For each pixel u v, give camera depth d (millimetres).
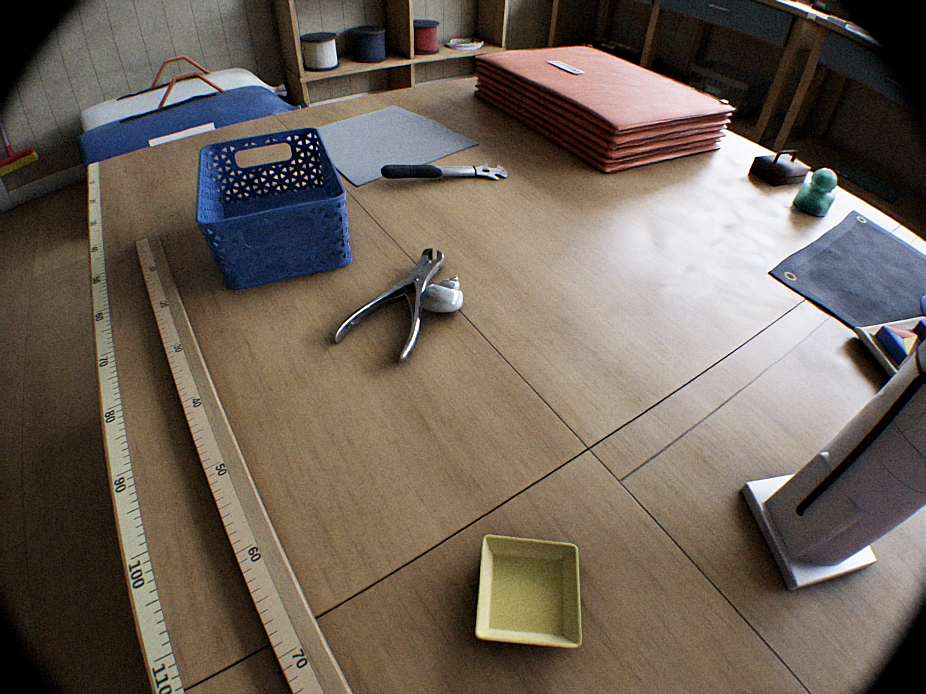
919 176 1981
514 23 2998
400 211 803
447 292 602
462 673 347
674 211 840
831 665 341
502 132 1057
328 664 337
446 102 1186
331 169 690
